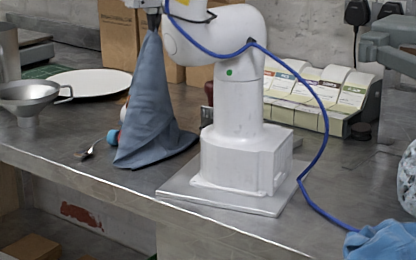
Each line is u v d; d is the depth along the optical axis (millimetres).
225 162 1046
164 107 1214
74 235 2187
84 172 1157
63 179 1195
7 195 2415
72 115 1430
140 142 1184
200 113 1435
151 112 1191
